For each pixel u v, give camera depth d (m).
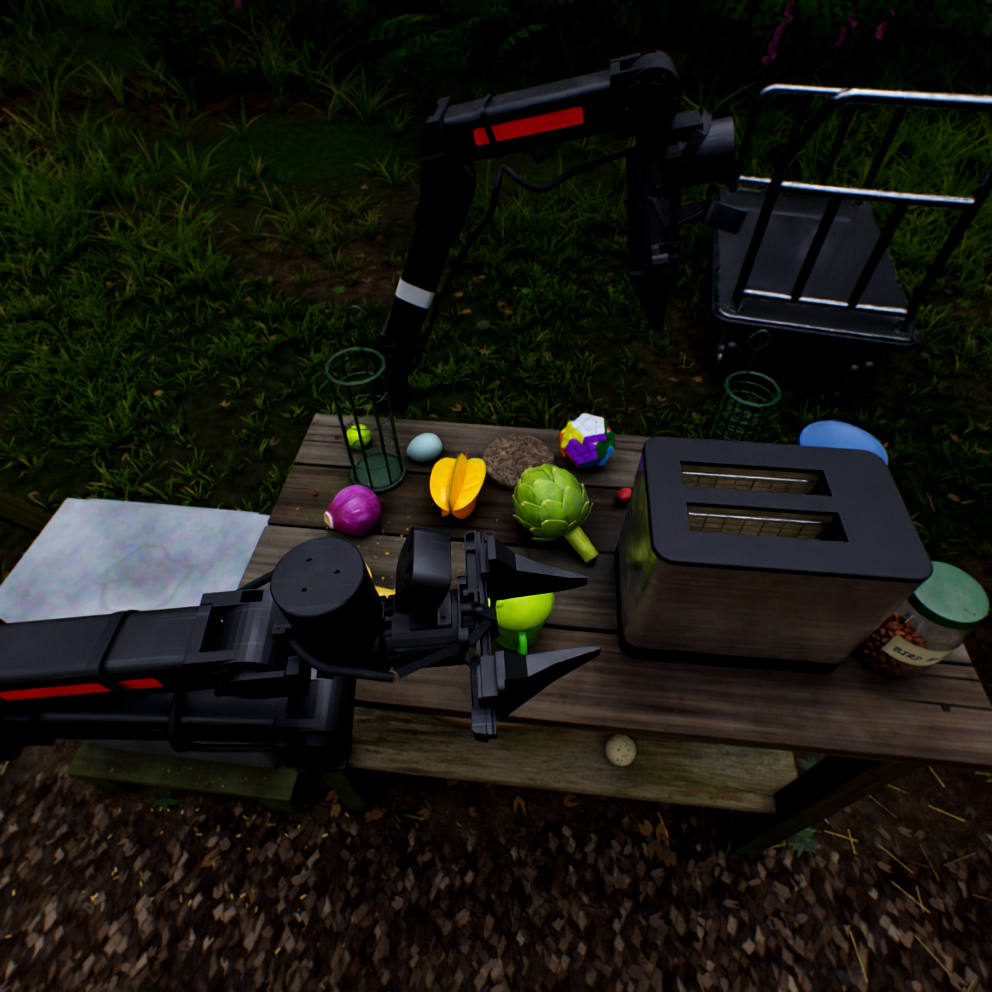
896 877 1.187
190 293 2.614
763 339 2.379
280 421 2.067
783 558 0.548
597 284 2.650
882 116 3.785
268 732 0.527
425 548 0.374
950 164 3.267
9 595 0.977
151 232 2.837
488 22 4.691
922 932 1.128
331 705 0.537
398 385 0.950
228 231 2.996
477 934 1.128
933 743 0.640
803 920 1.140
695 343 2.364
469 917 1.145
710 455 0.634
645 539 0.594
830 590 0.558
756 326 1.959
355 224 3.039
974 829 1.242
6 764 1.299
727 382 0.738
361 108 3.820
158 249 2.609
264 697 0.439
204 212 3.138
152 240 2.936
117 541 1.049
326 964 1.099
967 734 0.646
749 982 1.081
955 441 1.999
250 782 1.193
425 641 0.422
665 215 0.681
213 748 0.548
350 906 1.157
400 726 1.109
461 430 0.961
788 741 0.642
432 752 1.078
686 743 1.087
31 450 1.961
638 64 0.608
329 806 1.273
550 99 0.622
